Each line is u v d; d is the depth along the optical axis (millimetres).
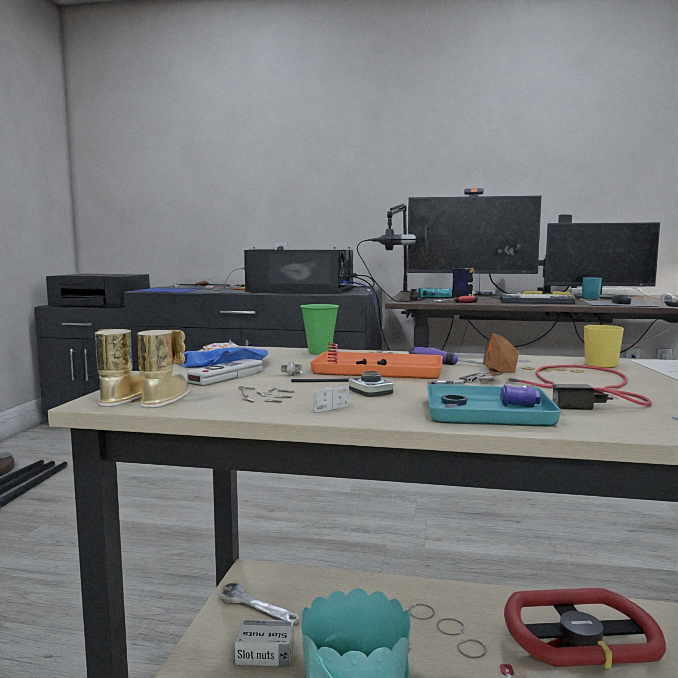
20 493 2389
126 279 3241
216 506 1434
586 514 2227
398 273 3328
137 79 3445
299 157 3337
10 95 3105
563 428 777
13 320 3171
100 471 887
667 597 1696
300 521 2168
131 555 1927
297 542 2013
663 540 2028
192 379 1025
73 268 3659
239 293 2865
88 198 3607
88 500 896
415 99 3180
